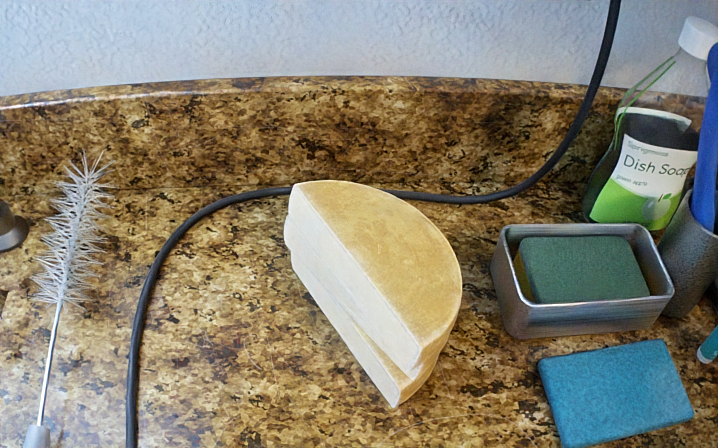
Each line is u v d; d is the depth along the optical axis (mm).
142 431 370
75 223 441
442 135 490
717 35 355
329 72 463
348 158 504
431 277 360
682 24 430
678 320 440
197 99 449
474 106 469
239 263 465
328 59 454
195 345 416
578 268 426
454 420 385
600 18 430
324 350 418
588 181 538
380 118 474
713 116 308
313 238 390
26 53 421
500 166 519
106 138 468
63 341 411
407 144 496
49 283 405
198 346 415
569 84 473
